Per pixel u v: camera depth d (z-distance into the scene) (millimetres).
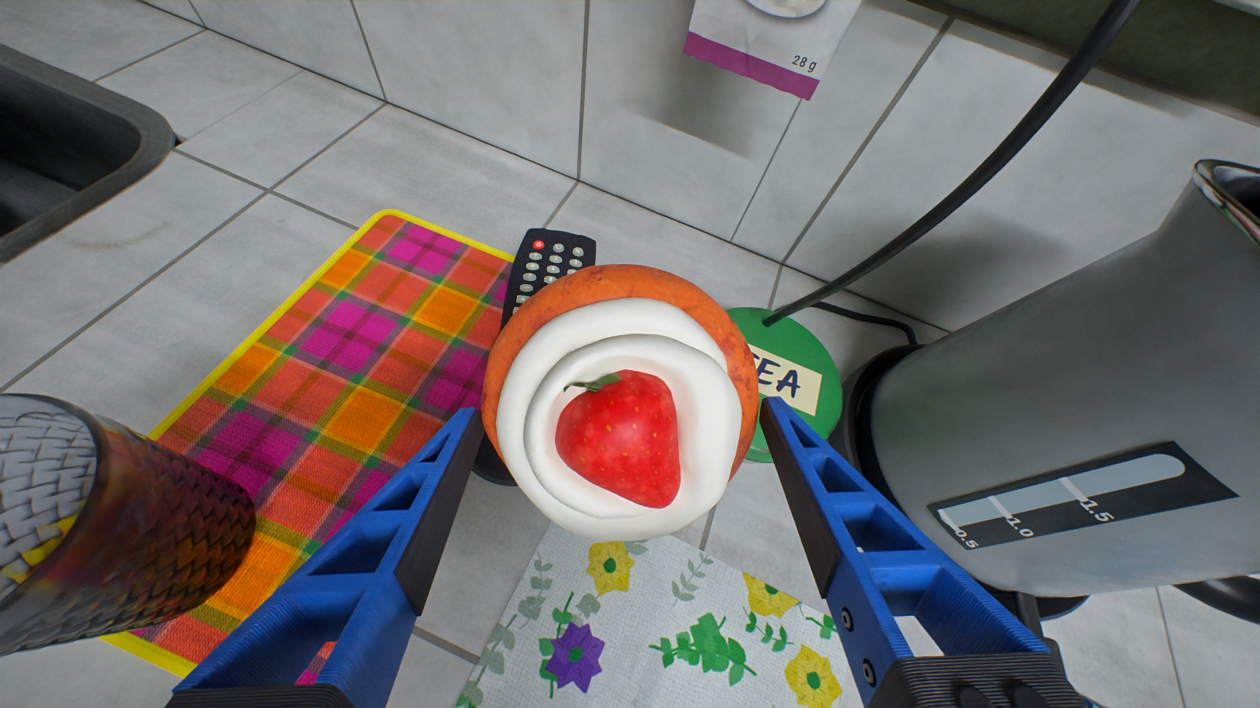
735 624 244
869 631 68
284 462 246
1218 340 143
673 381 96
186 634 204
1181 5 198
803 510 91
